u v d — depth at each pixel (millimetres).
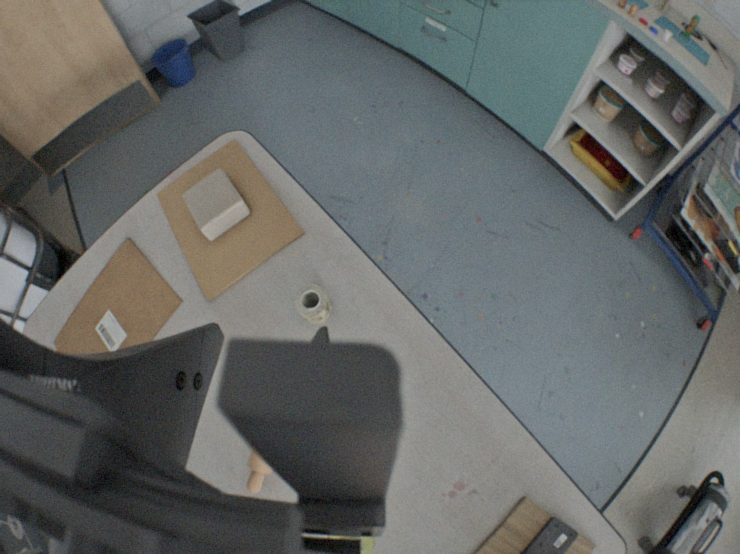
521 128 1359
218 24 1517
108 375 79
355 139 1519
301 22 1880
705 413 1034
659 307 1214
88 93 1334
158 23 1480
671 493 940
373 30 1615
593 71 896
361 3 1498
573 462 1053
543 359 1187
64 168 1623
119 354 91
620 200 1254
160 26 1506
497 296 1270
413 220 1380
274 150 1522
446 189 1420
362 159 1482
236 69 1747
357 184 1442
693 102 784
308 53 1753
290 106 1610
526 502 438
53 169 1563
